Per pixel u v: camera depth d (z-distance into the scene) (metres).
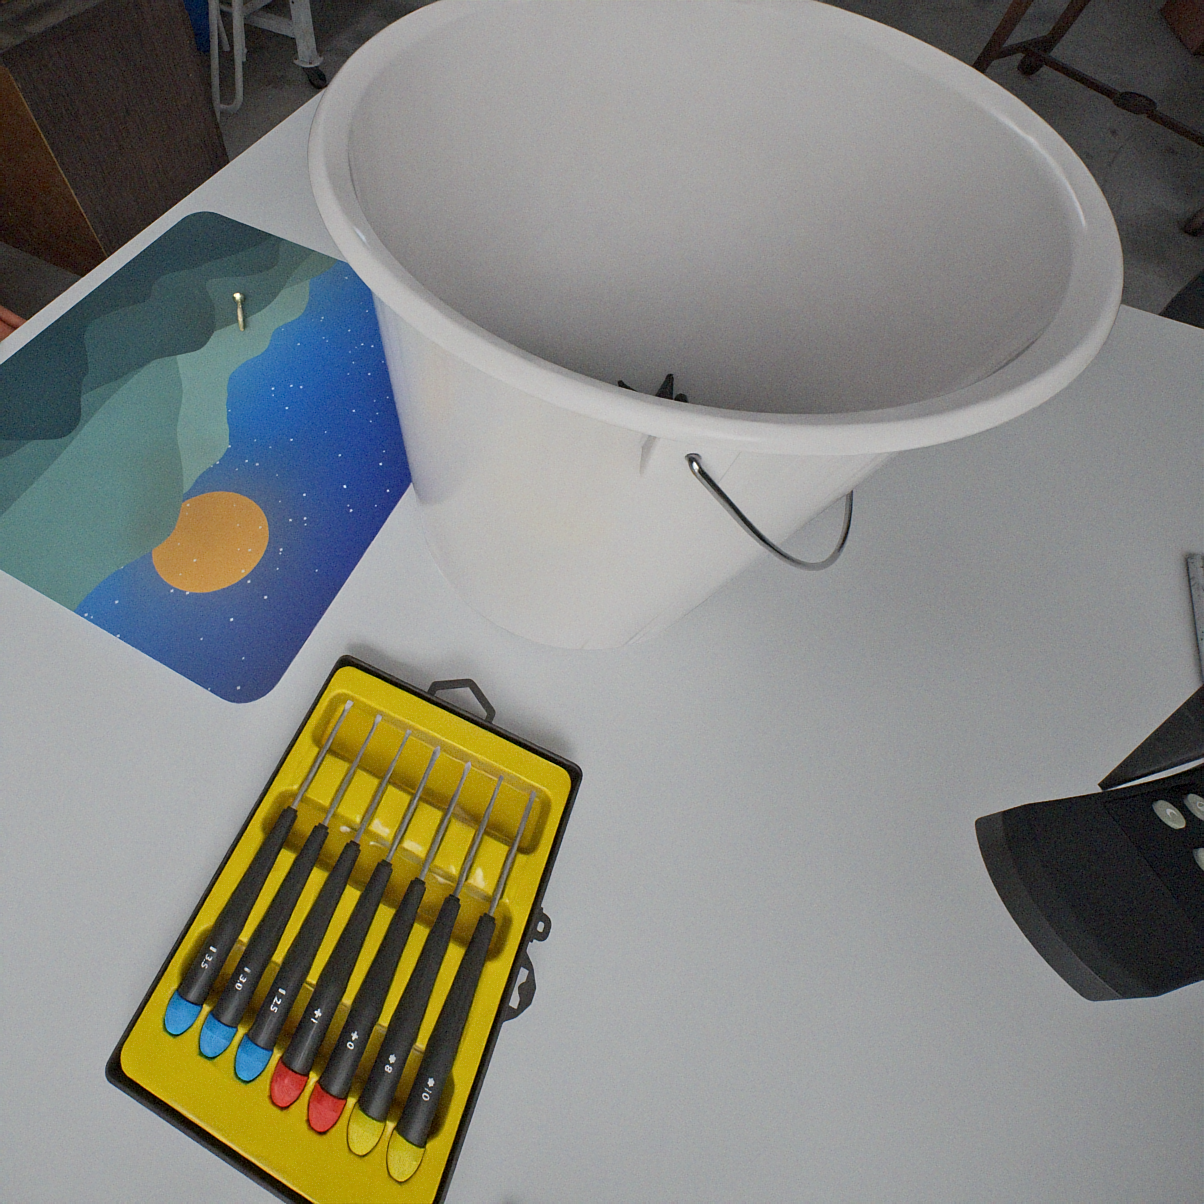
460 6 0.277
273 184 0.637
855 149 0.301
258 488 0.445
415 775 0.350
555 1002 0.302
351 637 0.393
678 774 0.358
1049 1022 0.305
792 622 0.409
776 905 0.326
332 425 0.476
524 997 0.288
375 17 2.607
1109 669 0.400
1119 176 2.179
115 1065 0.276
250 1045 0.273
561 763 0.348
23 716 0.361
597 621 0.335
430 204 0.325
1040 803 0.193
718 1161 0.275
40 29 1.169
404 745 0.358
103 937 0.309
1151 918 0.173
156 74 1.413
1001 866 0.193
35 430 0.464
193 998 0.282
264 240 0.587
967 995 0.309
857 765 0.364
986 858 0.198
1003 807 0.355
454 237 0.357
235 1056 0.276
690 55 0.315
